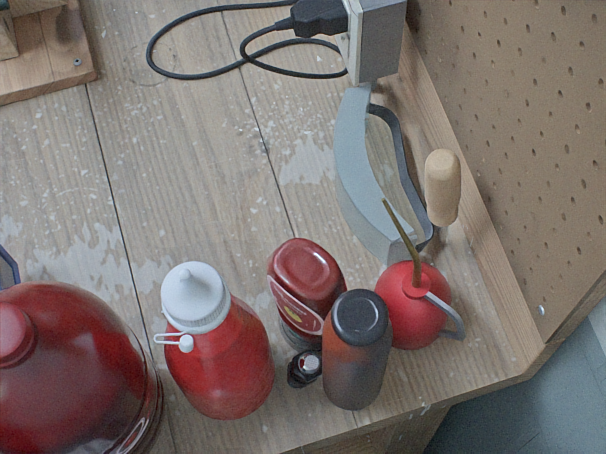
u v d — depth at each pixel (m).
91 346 0.591
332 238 0.851
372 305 0.616
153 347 0.807
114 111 0.904
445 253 0.846
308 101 0.911
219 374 0.661
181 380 0.682
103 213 0.858
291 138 0.894
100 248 0.844
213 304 0.580
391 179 0.877
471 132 0.738
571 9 0.496
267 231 0.853
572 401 0.753
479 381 0.798
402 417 0.807
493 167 0.706
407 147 0.891
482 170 0.735
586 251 0.573
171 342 0.592
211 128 0.897
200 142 0.891
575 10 0.491
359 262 0.842
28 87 0.892
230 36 0.943
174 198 0.866
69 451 0.604
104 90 0.914
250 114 0.904
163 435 0.775
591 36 0.482
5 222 0.853
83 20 0.936
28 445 0.584
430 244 0.850
